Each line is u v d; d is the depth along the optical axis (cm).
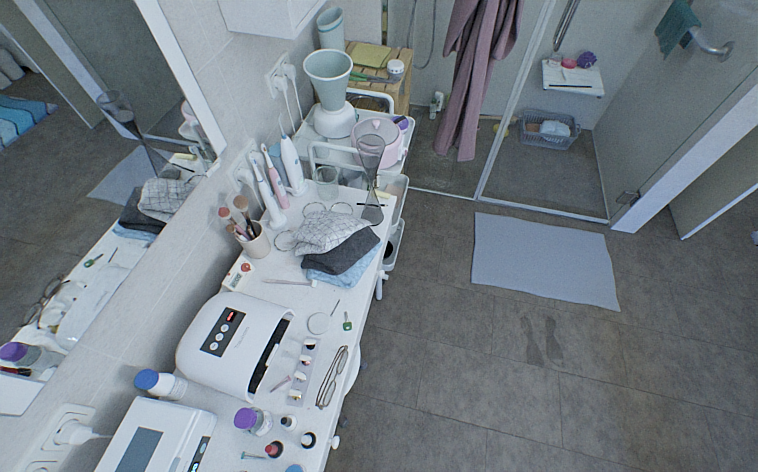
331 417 70.9
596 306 166.9
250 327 72.1
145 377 63.3
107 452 57.5
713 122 135.1
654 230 194.6
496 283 172.0
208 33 71.5
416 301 166.6
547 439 133.9
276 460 66.4
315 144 101.3
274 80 98.7
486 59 121.9
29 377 47.5
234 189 91.6
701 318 164.3
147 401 62.2
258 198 105.9
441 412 138.7
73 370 56.9
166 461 57.0
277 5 69.7
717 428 137.3
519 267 178.0
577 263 180.1
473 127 143.4
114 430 68.1
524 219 197.5
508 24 113.3
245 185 97.1
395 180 149.6
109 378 64.4
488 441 133.2
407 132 119.7
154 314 72.5
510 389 144.3
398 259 180.3
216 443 67.9
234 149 88.6
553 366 150.1
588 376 147.9
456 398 141.9
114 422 67.7
